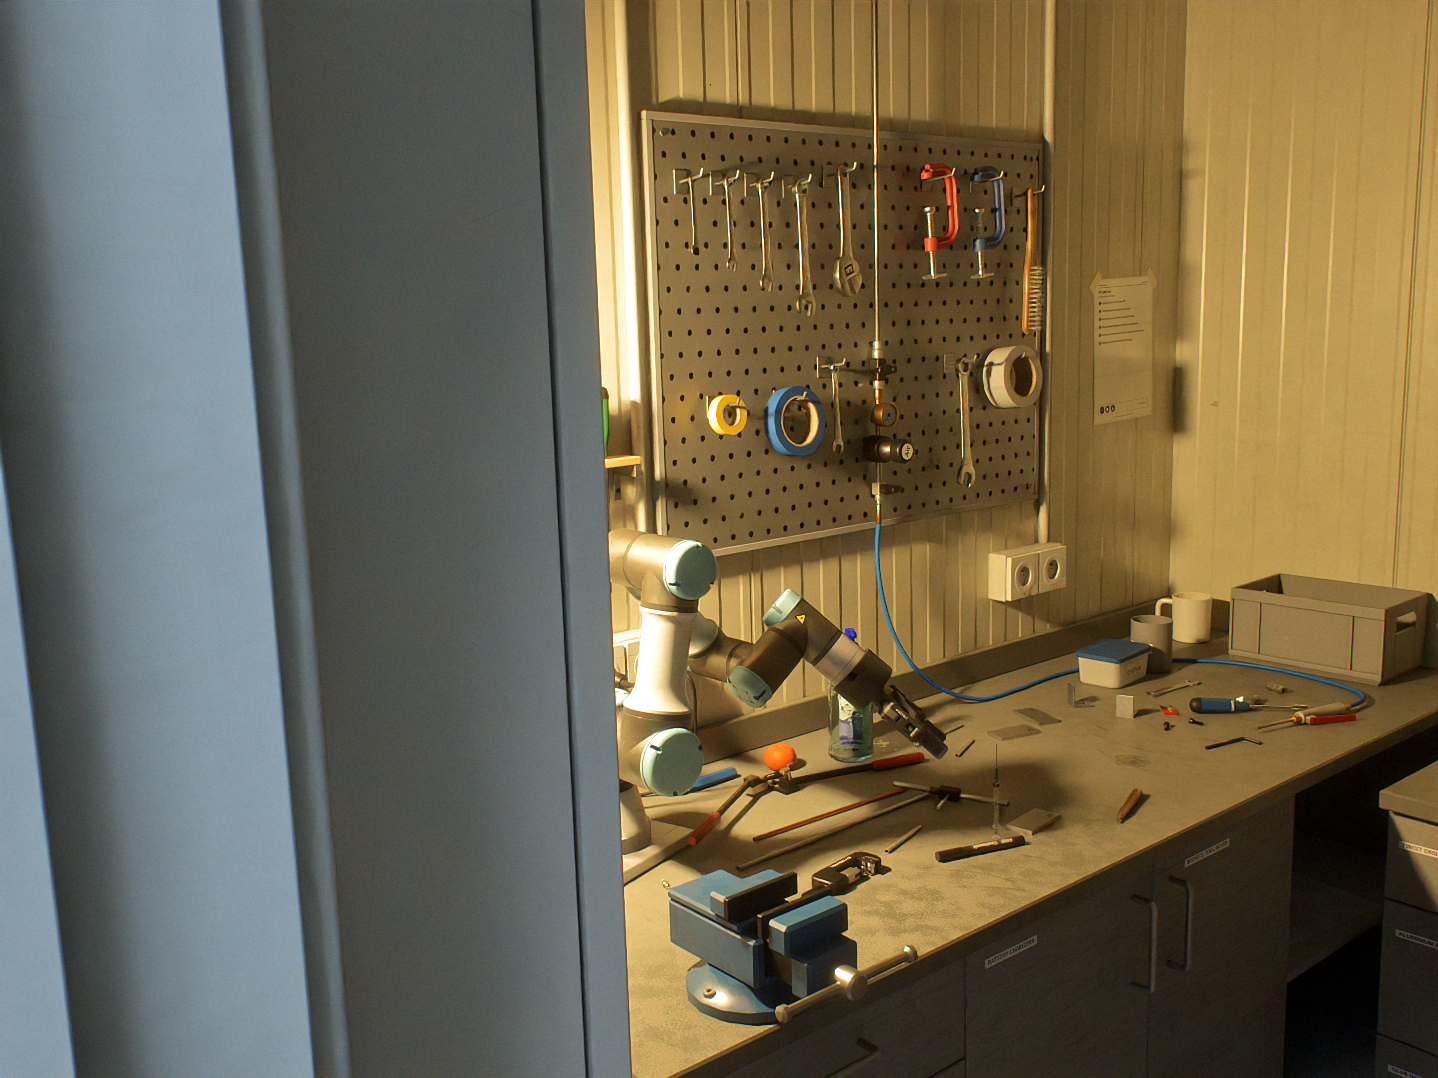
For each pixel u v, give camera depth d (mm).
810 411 2211
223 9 234
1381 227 2614
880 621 2466
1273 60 2731
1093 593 2887
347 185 341
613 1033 429
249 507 241
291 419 250
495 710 386
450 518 370
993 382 2503
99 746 229
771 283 2123
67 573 223
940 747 1822
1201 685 2572
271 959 253
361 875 365
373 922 369
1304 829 2879
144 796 235
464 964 390
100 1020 235
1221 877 2026
